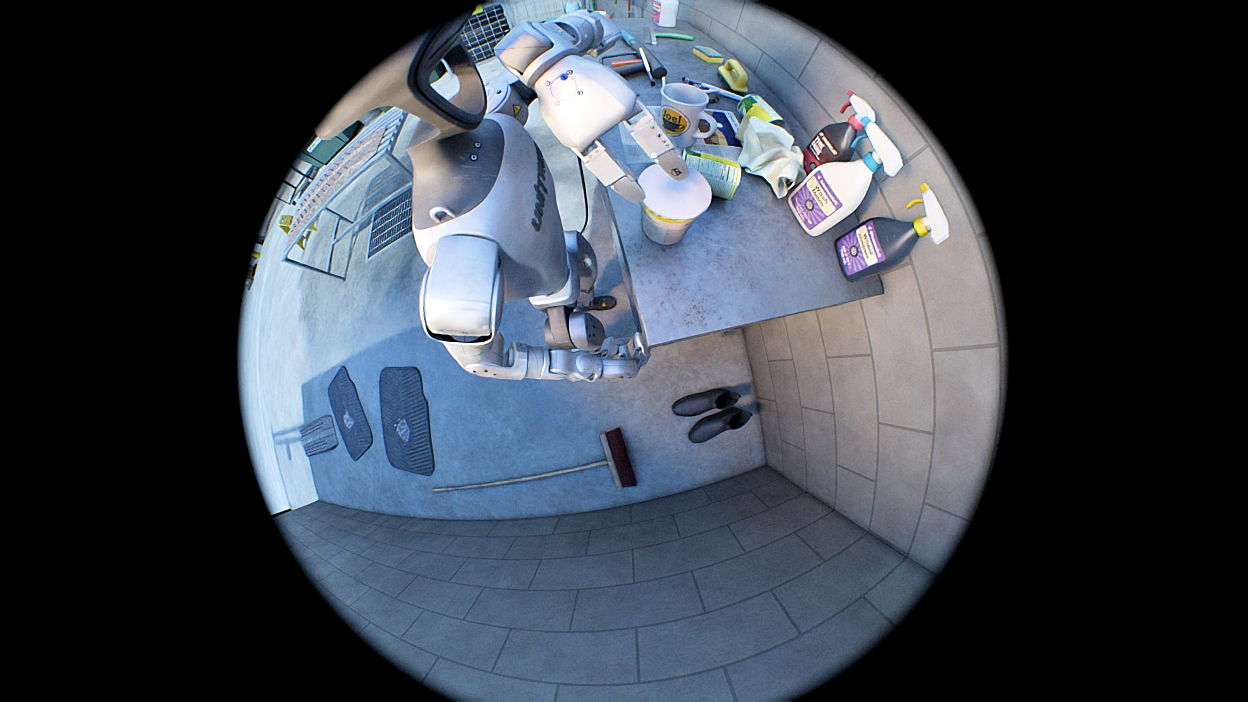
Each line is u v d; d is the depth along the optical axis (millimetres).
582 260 659
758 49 343
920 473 323
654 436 1289
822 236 411
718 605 493
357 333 1316
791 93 384
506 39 87
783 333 934
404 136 1392
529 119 1370
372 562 657
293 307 1336
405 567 704
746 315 405
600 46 175
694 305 405
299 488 1258
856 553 435
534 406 1296
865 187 238
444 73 1448
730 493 1114
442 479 1280
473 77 106
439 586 631
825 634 239
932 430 302
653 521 1057
